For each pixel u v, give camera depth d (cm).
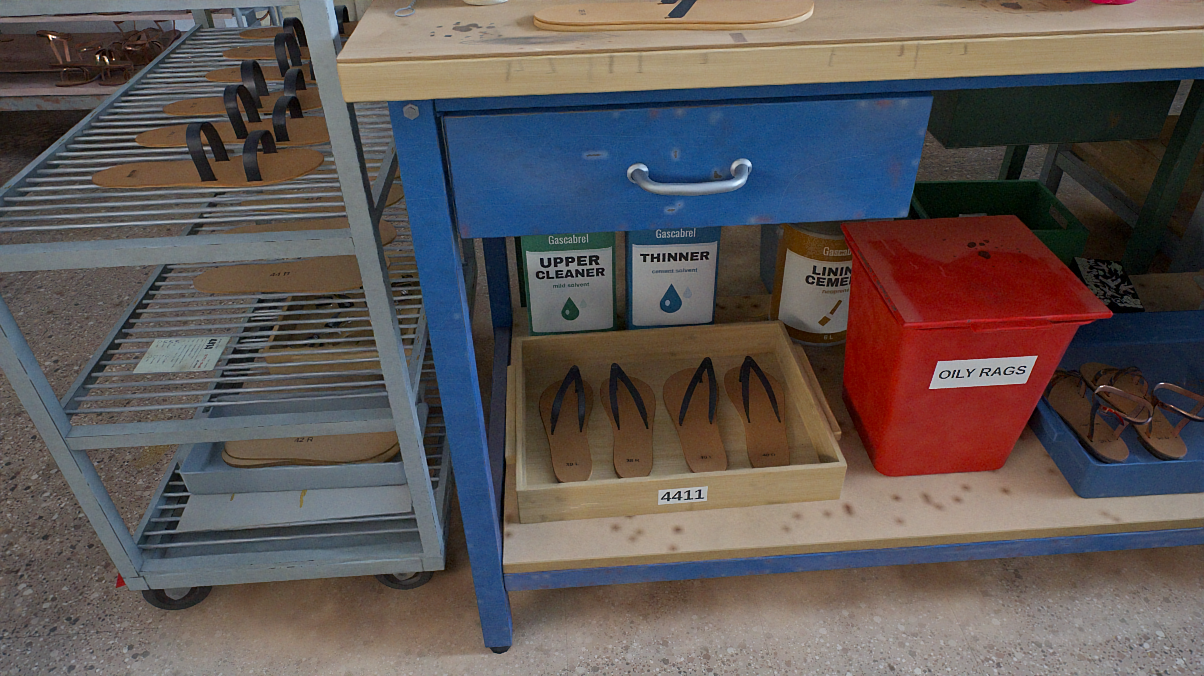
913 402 113.0
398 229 230.6
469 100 73.8
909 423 115.7
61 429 100.3
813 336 149.1
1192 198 192.2
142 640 126.0
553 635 125.4
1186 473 116.9
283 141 104.4
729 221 82.6
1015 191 216.9
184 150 104.7
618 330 155.3
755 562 114.9
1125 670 119.0
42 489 152.1
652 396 137.6
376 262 89.0
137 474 154.8
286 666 122.0
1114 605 127.9
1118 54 71.6
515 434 123.1
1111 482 117.2
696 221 82.3
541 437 131.2
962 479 122.9
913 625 125.7
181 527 120.4
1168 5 75.6
